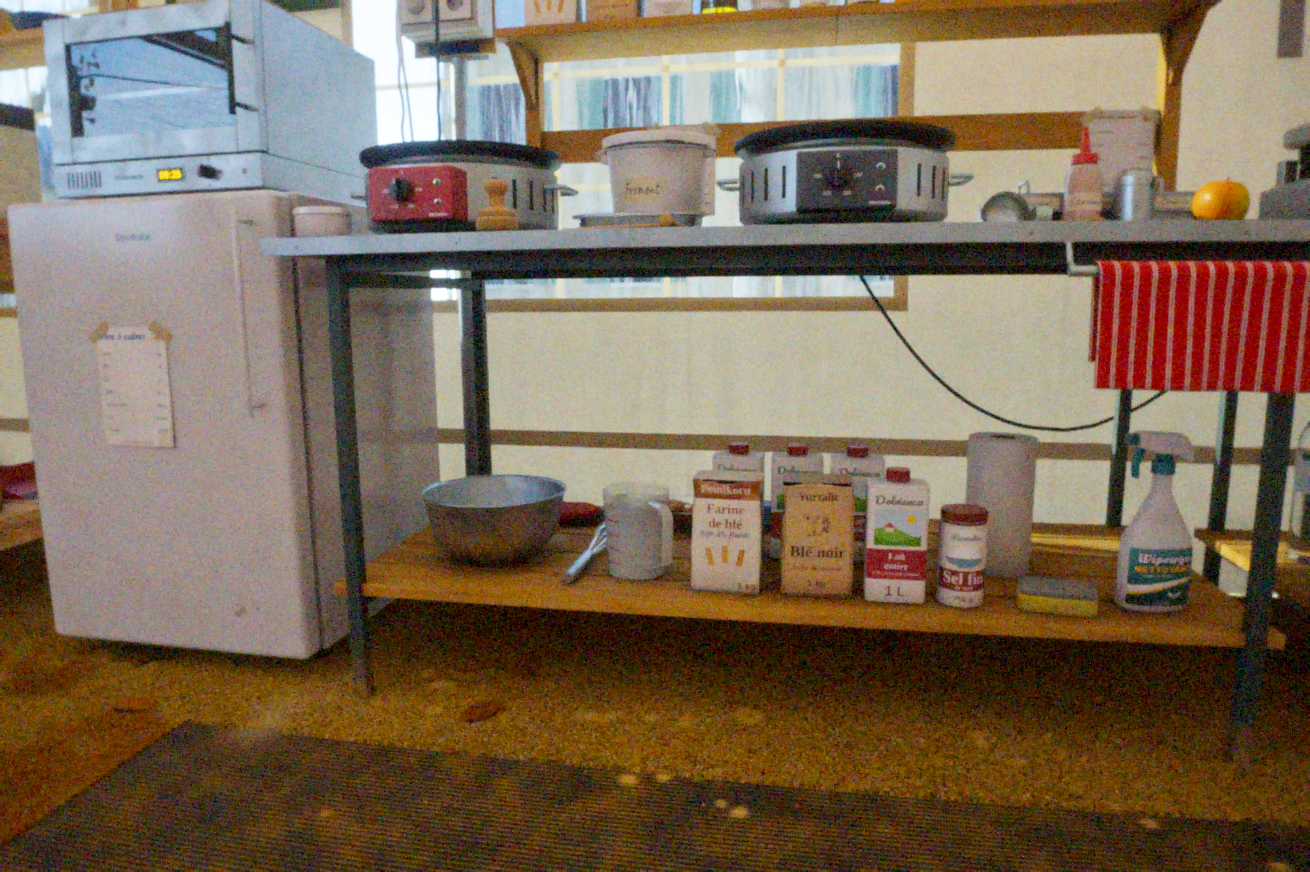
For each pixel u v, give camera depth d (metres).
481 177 1.326
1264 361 0.987
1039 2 1.456
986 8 1.475
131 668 1.513
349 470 1.346
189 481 1.445
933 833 1.035
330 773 1.179
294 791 1.132
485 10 1.847
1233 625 1.168
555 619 1.758
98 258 1.412
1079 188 1.368
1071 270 1.021
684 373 2.010
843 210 1.185
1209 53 1.696
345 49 1.661
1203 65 1.702
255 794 1.124
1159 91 1.597
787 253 1.170
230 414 1.409
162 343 1.411
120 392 1.443
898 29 1.600
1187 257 1.074
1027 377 1.871
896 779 1.156
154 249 1.389
